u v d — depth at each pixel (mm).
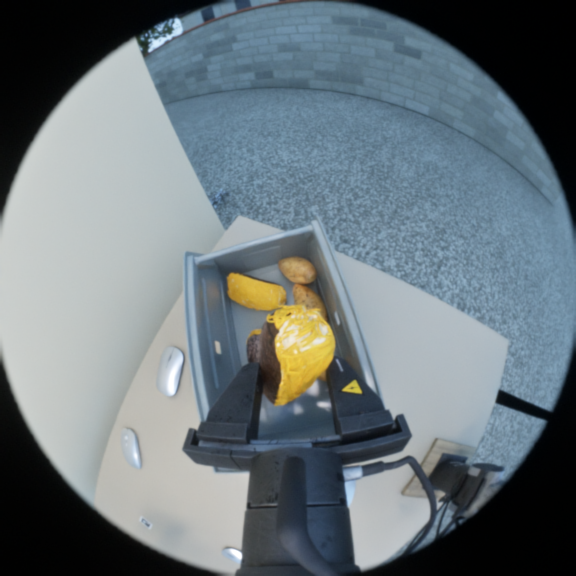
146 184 372
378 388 206
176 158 406
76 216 249
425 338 385
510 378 831
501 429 692
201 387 234
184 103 3604
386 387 360
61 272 253
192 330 264
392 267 1282
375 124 2064
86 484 271
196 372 242
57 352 265
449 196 1488
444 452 266
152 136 317
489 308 1068
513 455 517
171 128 344
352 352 283
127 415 376
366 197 1534
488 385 310
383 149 1805
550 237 1166
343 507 66
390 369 373
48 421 205
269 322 162
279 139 2012
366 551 176
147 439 351
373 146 1834
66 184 199
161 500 275
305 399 371
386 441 103
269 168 1792
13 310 142
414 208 1455
